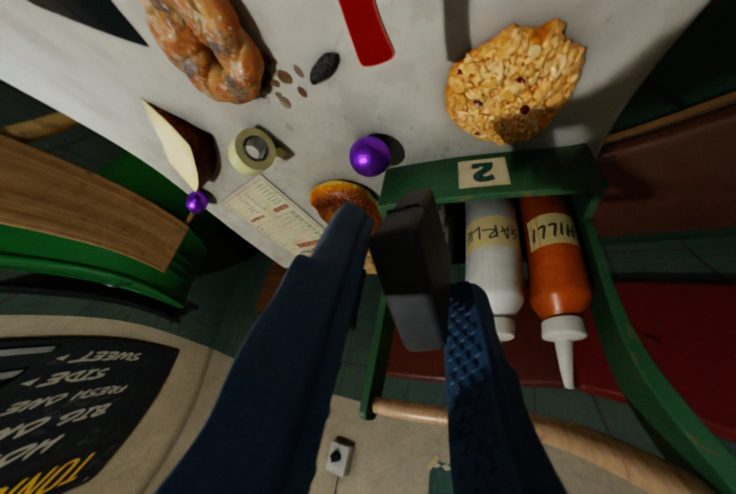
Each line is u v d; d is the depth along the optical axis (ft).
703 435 0.414
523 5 0.435
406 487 2.185
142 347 3.891
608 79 0.507
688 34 1.748
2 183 1.715
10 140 1.745
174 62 0.580
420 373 2.696
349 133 0.832
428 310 0.206
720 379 1.650
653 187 1.591
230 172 1.113
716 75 1.500
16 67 0.849
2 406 3.119
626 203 1.734
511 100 0.527
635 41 0.467
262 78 0.661
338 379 3.334
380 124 0.777
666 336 1.789
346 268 0.173
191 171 0.978
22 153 1.758
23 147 1.762
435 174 0.821
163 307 4.318
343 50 0.566
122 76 0.746
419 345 0.229
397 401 0.682
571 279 0.565
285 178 1.099
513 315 0.657
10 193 1.724
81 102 0.889
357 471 2.488
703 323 1.775
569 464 1.779
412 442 2.428
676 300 1.868
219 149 0.978
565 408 1.927
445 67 0.558
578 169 0.590
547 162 0.650
